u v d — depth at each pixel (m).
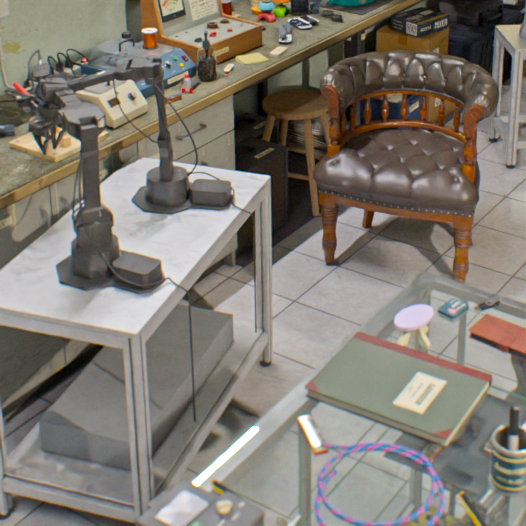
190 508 1.719
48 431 3.014
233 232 3.198
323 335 3.849
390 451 1.947
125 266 2.823
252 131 4.869
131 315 2.707
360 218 4.669
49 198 3.307
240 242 4.347
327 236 4.243
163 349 3.332
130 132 3.520
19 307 2.735
